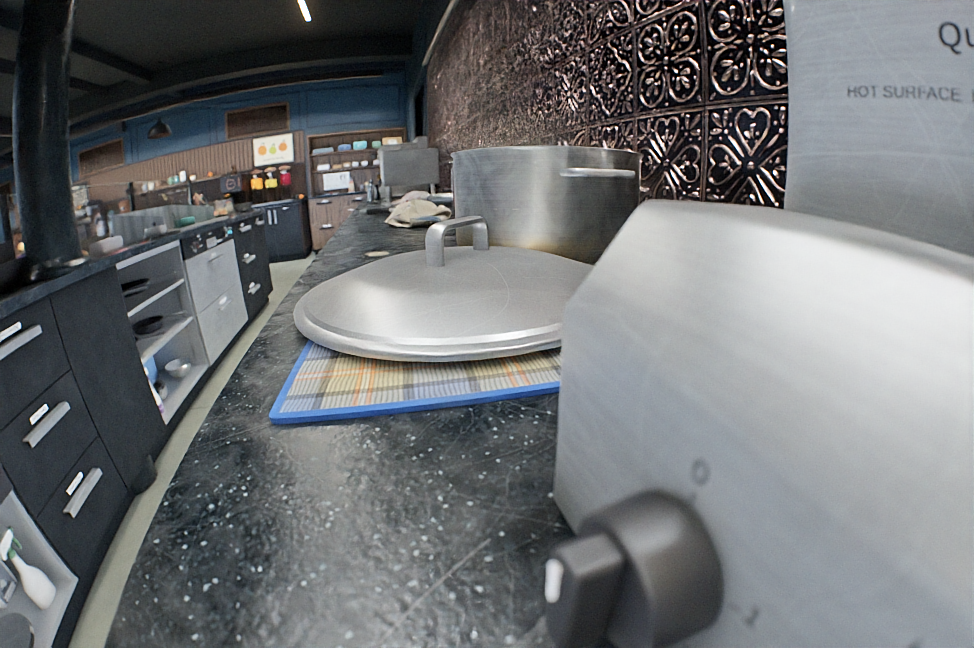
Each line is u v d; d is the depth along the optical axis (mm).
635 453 82
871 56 72
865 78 77
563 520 128
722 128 552
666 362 72
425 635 86
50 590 436
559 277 308
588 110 926
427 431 179
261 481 138
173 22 2353
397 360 223
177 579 85
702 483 61
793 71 102
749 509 51
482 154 486
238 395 201
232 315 2345
